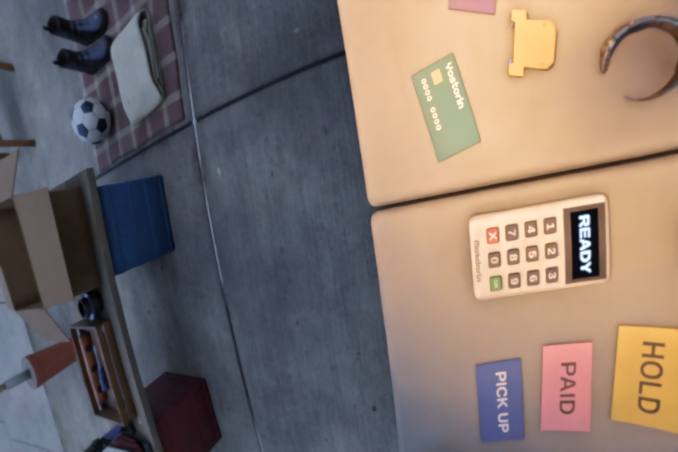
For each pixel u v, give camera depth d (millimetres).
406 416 425
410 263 388
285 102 1221
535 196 321
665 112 262
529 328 344
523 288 323
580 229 289
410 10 338
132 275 1813
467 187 353
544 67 289
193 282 1586
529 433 362
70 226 1126
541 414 350
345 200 1196
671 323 287
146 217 1438
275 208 1316
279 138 1257
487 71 319
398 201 387
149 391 1640
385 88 365
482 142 334
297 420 1475
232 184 1382
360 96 377
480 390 377
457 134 342
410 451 432
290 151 1248
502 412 370
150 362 1901
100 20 1516
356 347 1282
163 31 1393
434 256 376
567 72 287
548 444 354
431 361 398
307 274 1311
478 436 389
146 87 1385
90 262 1193
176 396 1553
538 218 306
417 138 361
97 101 1534
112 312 1234
